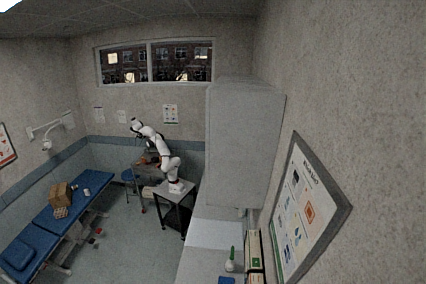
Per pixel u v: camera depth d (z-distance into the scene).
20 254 0.975
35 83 1.485
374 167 0.200
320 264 0.295
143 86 2.173
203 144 2.488
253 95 0.654
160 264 1.832
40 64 1.494
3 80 1.056
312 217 0.364
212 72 2.096
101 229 1.966
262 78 1.208
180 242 2.148
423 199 0.115
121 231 2.185
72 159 2.289
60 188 1.735
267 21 1.011
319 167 0.351
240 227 1.401
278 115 0.681
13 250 0.974
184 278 0.988
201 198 1.706
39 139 1.660
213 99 0.674
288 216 0.519
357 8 0.205
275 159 0.768
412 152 0.137
